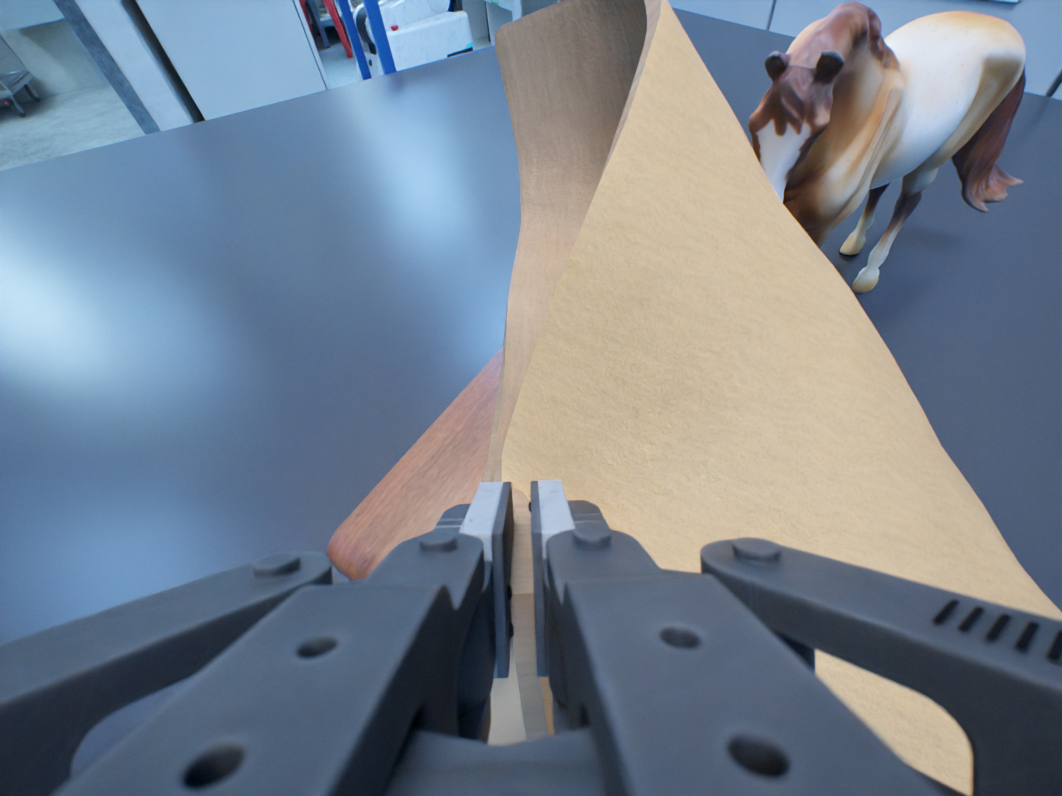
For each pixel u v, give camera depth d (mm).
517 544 94
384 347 295
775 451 114
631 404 118
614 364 115
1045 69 466
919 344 244
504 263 339
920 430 123
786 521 115
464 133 510
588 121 176
